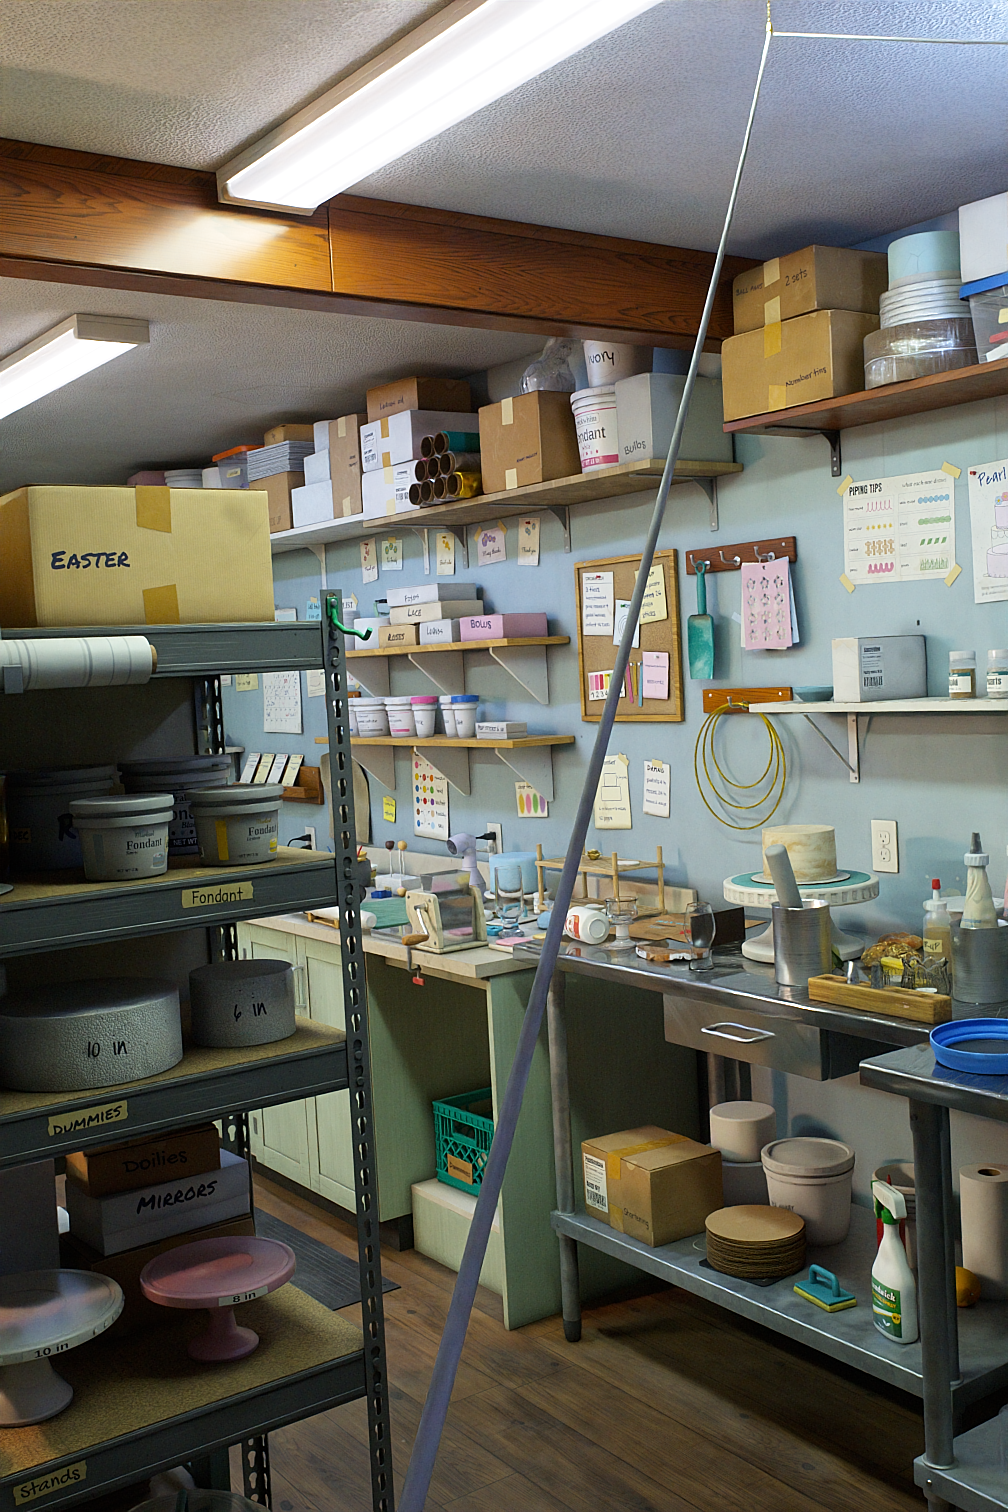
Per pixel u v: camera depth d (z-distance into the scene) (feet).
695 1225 10.772
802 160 8.860
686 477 11.915
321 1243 13.576
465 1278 0.870
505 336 13.114
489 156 8.498
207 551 6.843
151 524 6.694
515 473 12.642
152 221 8.391
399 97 7.116
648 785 13.047
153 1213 7.592
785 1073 11.974
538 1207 11.765
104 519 6.578
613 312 10.318
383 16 6.630
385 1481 7.303
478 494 13.185
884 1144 11.191
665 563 12.616
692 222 9.991
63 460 18.886
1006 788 10.075
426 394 14.061
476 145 8.309
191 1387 6.931
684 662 12.567
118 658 6.226
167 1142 7.648
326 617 7.028
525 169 8.751
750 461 11.769
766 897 9.910
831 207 9.828
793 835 10.076
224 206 8.639
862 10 6.839
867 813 11.074
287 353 13.343
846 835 11.257
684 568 12.479
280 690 18.574
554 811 14.204
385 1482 7.303
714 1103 12.197
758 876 10.432
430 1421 0.790
